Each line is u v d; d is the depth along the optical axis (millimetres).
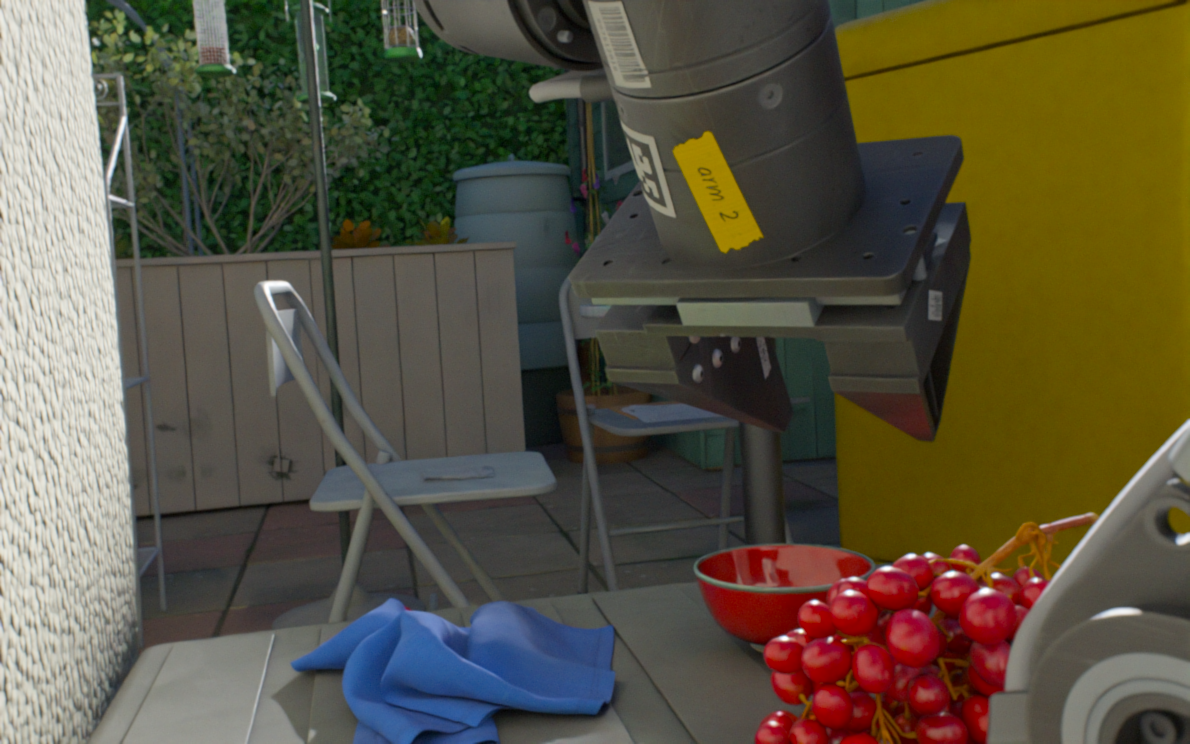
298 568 3335
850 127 331
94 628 774
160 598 2986
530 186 5302
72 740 711
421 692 616
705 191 322
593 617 758
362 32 6848
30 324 669
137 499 4167
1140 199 2196
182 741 593
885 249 319
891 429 2664
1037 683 213
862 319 324
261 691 663
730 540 3353
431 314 4316
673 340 365
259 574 3298
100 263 857
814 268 322
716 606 655
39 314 689
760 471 2034
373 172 7002
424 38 6963
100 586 795
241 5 6770
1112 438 2265
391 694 608
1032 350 2380
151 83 6642
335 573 3248
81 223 809
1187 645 193
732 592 641
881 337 321
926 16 2533
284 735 597
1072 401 2321
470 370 4353
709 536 3414
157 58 4225
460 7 358
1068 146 2296
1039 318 2363
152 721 623
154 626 2866
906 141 362
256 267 4196
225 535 3860
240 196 6856
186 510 4197
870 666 479
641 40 302
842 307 331
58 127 769
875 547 2725
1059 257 2323
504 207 5281
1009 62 2384
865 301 323
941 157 348
